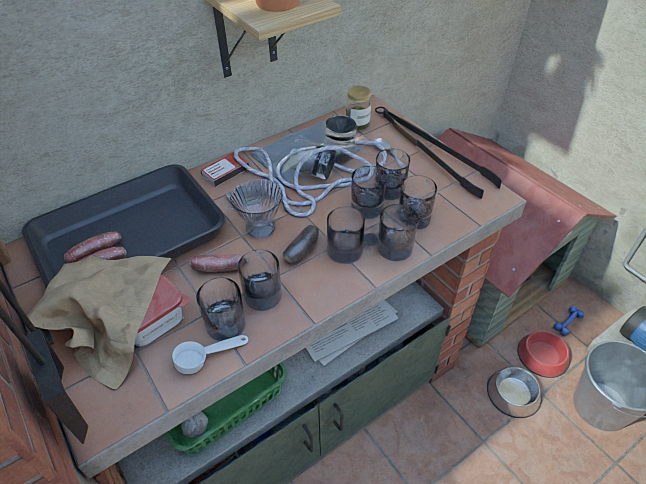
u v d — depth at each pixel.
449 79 1.868
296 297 1.124
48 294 1.023
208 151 1.434
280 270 1.176
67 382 0.992
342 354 1.507
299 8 1.083
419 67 1.734
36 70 1.058
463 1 1.667
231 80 1.340
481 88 2.019
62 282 1.083
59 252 1.216
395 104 1.777
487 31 1.830
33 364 0.790
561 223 1.675
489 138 2.285
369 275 1.165
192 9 1.170
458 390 1.903
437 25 1.664
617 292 2.107
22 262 1.197
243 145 1.493
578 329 2.078
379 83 1.668
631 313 2.044
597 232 2.062
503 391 1.891
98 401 0.965
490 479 1.692
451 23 1.697
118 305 1.020
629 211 1.907
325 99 1.573
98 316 0.987
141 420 0.940
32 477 0.701
